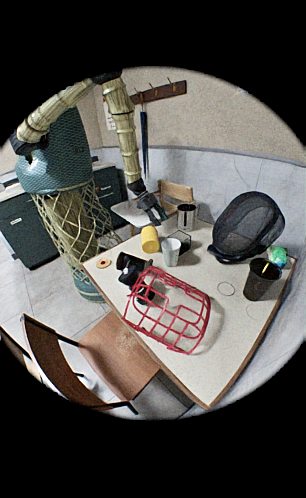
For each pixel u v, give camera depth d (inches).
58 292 59.38
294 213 34.44
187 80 36.25
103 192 76.77
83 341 28.17
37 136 22.95
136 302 21.57
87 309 52.91
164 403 30.95
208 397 12.36
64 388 13.10
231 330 17.41
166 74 38.96
